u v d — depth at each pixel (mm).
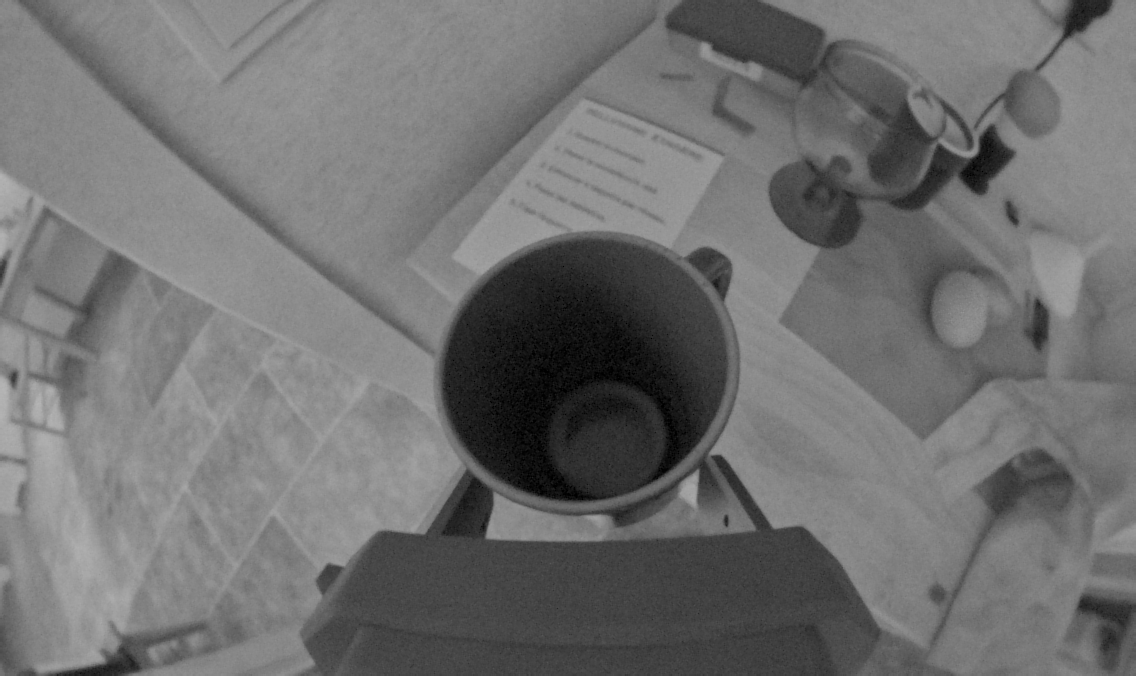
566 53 415
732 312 303
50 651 980
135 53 116
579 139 365
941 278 287
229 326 1391
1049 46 142
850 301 293
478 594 66
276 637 886
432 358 575
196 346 1391
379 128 298
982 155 243
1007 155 217
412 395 588
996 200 270
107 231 151
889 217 309
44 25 58
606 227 334
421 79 298
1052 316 254
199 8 125
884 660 804
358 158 300
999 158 226
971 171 268
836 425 268
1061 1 99
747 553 70
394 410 1213
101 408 1397
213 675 591
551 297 156
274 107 215
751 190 331
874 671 799
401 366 519
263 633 1035
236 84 183
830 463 261
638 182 344
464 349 134
